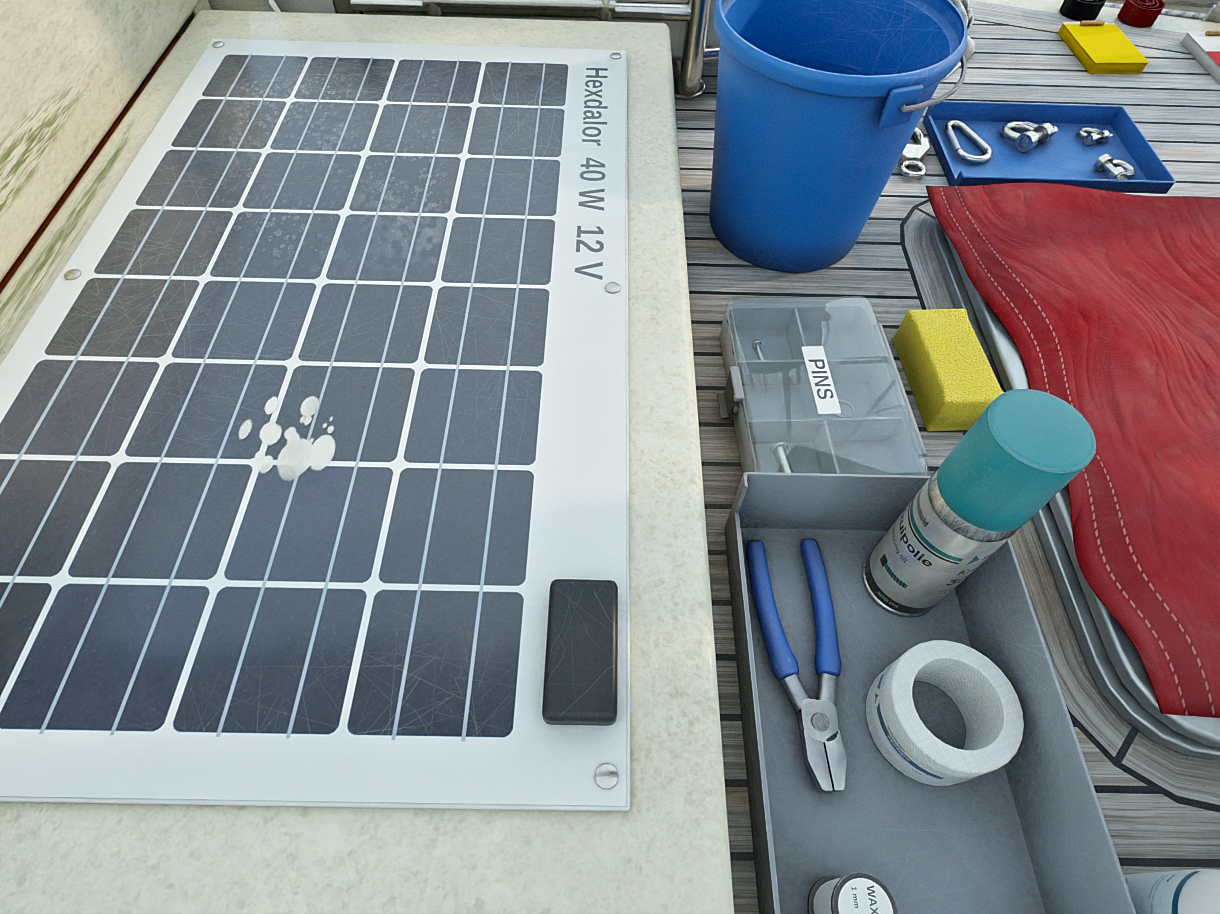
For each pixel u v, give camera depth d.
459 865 0.299
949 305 0.680
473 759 0.319
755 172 0.618
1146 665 0.447
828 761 0.433
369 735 0.323
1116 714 0.468
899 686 0.422
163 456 0.405
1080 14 1.001
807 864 0.414
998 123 0.854
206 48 0.657
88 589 0.360
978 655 0.434
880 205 0.764
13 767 0.313
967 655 0.434
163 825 0.305
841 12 0.650
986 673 0.428
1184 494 0.512
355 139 0.582
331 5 0.772
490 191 0.547
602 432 0.422
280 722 0.326
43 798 0.306
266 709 0.329
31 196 0.511
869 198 0.638
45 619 0.350
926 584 0.454
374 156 0.569
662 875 0.299
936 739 0.406
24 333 0.455
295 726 0.325
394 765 0.317
